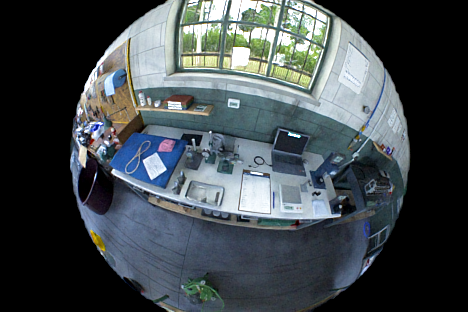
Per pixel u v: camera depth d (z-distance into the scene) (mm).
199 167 895
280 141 1047
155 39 503
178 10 371
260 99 895
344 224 1467
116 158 689
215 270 997
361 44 245
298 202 757
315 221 973
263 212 726
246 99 909
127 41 370
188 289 544
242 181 864
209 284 747
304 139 1016
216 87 856
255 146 1139
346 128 920
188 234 1243
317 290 694
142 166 707
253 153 1073
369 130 841
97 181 867
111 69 550
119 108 984
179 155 834
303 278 921
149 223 1197
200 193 755
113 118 1102
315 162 1116
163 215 1327
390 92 347
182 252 1072
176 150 846
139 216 1211
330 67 593
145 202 1371
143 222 1177
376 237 923
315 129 1013
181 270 907
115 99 877
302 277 936
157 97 933
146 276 653
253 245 1267
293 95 805
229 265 1065
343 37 328
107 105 922
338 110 817
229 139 1093
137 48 513
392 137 727
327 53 583
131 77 733
